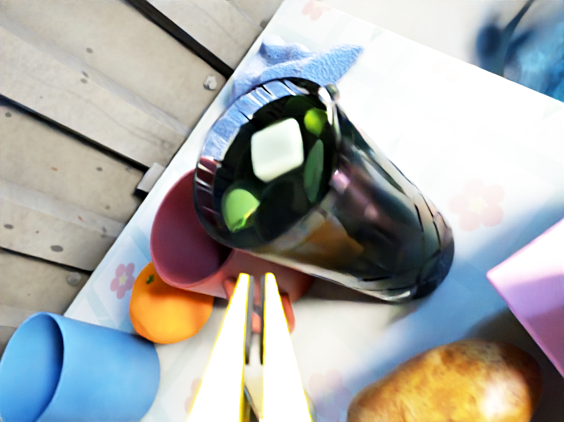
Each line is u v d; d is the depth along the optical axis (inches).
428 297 12.76
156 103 20.72
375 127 15.27
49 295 22.37
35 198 19.46
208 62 21.13
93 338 15.28
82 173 20.42
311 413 13.36
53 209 19.85
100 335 15.64
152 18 18.95
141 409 16.31
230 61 20.65
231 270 12.21
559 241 9.29
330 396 13.37
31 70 16.68
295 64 16.65
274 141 9.41
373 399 10.73
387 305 13.29
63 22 17.34
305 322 14.49
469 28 28.02
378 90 15.64
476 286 12.20
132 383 15.82
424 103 14.59
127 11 18.33
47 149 19.16
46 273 21.74
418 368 10.41
